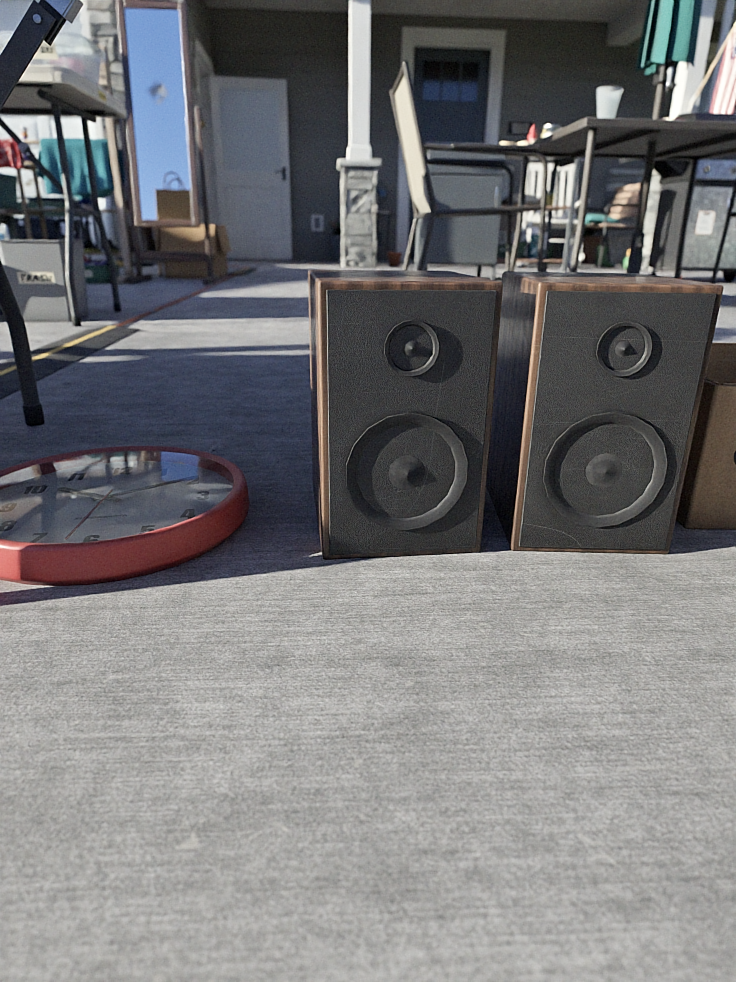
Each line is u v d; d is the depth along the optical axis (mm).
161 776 378
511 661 486
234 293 3501
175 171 3985
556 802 364
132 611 543
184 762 388
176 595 568
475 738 410
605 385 587
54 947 287
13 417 1105
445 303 552
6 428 1043
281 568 616
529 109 8100
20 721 419
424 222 4609
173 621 530
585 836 344
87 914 301
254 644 501
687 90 6226
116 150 3929
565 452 612
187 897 309
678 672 476
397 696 447
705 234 4654
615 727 421
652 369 581
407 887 316
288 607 552
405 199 8386
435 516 623
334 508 609
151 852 331
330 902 308
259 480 837
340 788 372
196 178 3997
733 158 4484
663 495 626
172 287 3838
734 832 347
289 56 7736
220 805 359
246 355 1703
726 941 293
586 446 609
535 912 305
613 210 7918
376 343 557
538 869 325
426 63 7897
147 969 279
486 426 602
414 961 283
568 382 587
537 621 537
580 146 3069
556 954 287
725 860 331
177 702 438
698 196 4555
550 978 277
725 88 5654
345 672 471
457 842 339
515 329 655
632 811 359
